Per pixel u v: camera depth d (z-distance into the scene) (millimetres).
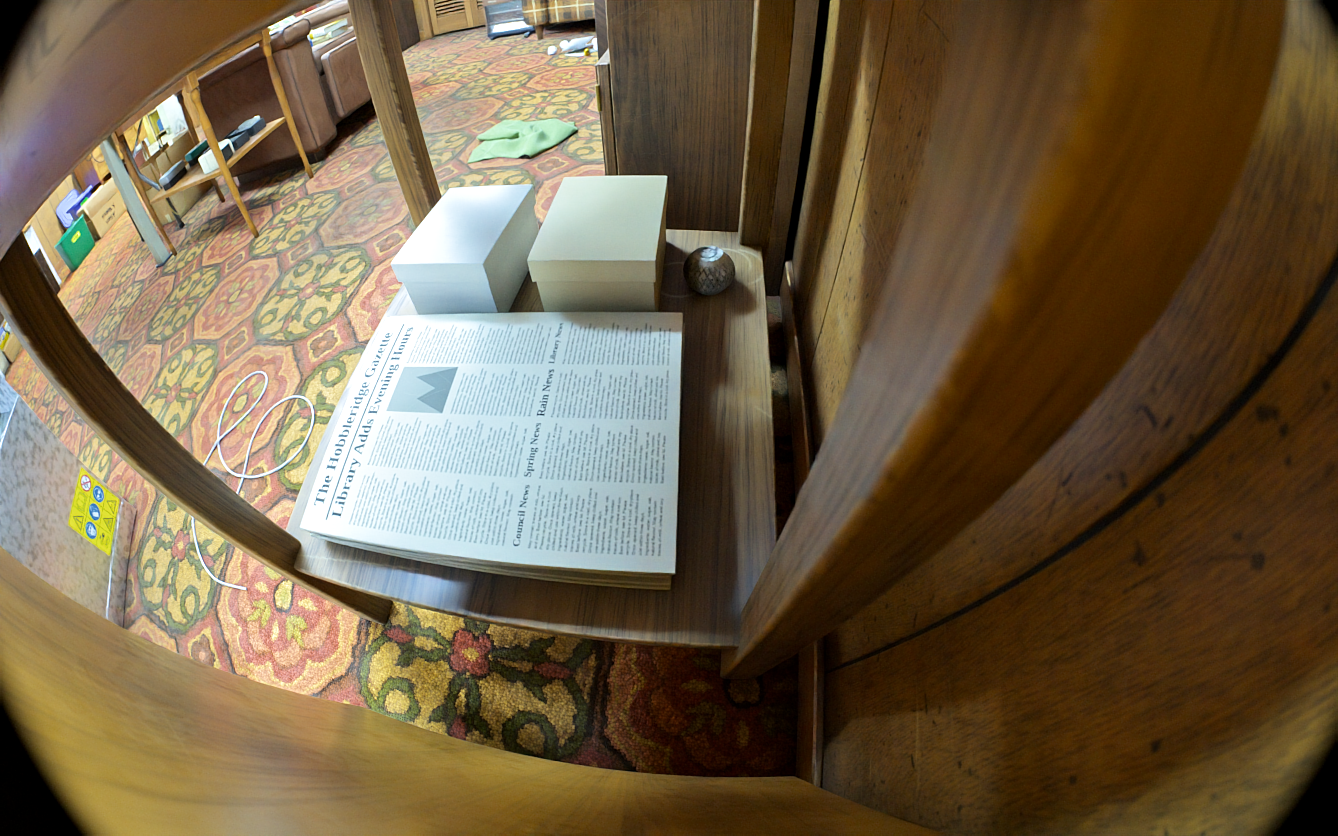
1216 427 83
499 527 388
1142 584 104
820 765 396
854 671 377
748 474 469
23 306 88
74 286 1313
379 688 497
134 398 206
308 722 214
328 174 1411
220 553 581
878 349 116
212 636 486
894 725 272
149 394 795
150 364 862
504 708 501
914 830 142
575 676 533
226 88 1118
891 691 293
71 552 347
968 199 69
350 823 89
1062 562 152
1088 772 93
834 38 509
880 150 392
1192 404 93
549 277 522
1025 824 110
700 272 587
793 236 859
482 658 540
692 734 490
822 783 385
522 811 177
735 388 532
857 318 476
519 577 405
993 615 195
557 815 182
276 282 1027
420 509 395
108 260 1383
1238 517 68
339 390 803
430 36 2880
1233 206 68
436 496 403
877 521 125
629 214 553
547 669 537
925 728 229
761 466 474
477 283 542
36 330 103
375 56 455
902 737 255
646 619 385
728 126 675
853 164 478
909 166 330
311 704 286
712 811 228
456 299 566
